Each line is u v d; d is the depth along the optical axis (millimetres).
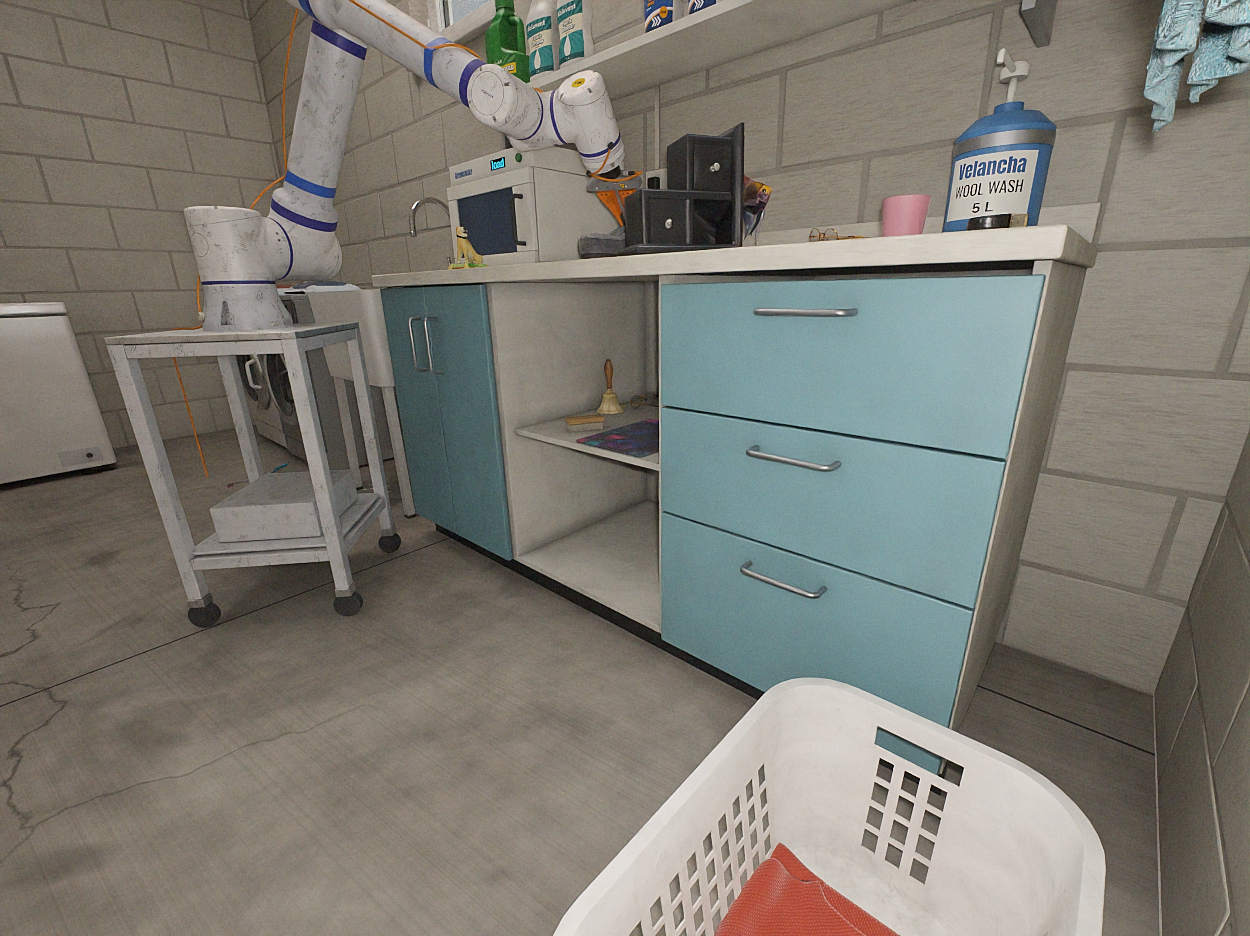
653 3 1275
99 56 2845
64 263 2905
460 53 1032
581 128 1117
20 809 929
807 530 890
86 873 823
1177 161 923
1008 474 706
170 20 3017
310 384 1297
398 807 924
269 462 2879
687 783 651
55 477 2709
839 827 823
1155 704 1093
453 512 1729
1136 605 1112
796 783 823
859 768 793
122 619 1485
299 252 1435
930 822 878
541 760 1013
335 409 2598
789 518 907
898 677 847
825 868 808
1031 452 906
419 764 1009
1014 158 893
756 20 1175
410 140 2446
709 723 1091
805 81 1285
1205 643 869
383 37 1059
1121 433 1062
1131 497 1076
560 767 997
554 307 1486
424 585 1631
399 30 1022
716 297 895
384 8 1051
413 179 2511
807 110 1299
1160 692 1078
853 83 1219
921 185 1182
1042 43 981
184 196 3214
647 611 1286
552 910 765
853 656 891
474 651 1325
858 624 870
